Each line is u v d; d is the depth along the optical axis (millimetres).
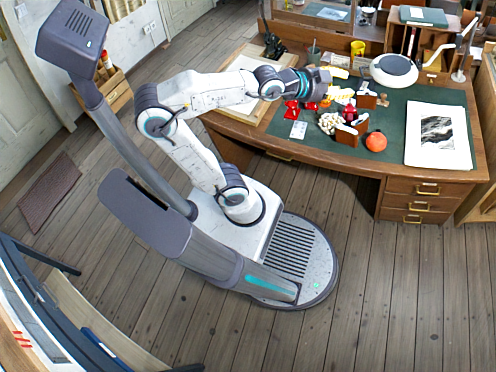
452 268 987
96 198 538
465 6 4191
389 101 1277
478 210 1281
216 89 395
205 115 903
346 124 1094
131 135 1098
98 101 235
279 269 689
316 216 1191
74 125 782
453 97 1371
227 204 441
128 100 1337
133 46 1635
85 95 207
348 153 955
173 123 317
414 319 677
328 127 973
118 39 1431
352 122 999
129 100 1343
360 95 1157
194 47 2261
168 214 217
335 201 1321
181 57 2063
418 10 1392
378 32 1843
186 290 451
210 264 225
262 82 477
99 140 878
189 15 2552
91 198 511
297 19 1605
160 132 286
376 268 953
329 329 557
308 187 1365
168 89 329
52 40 132
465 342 540
